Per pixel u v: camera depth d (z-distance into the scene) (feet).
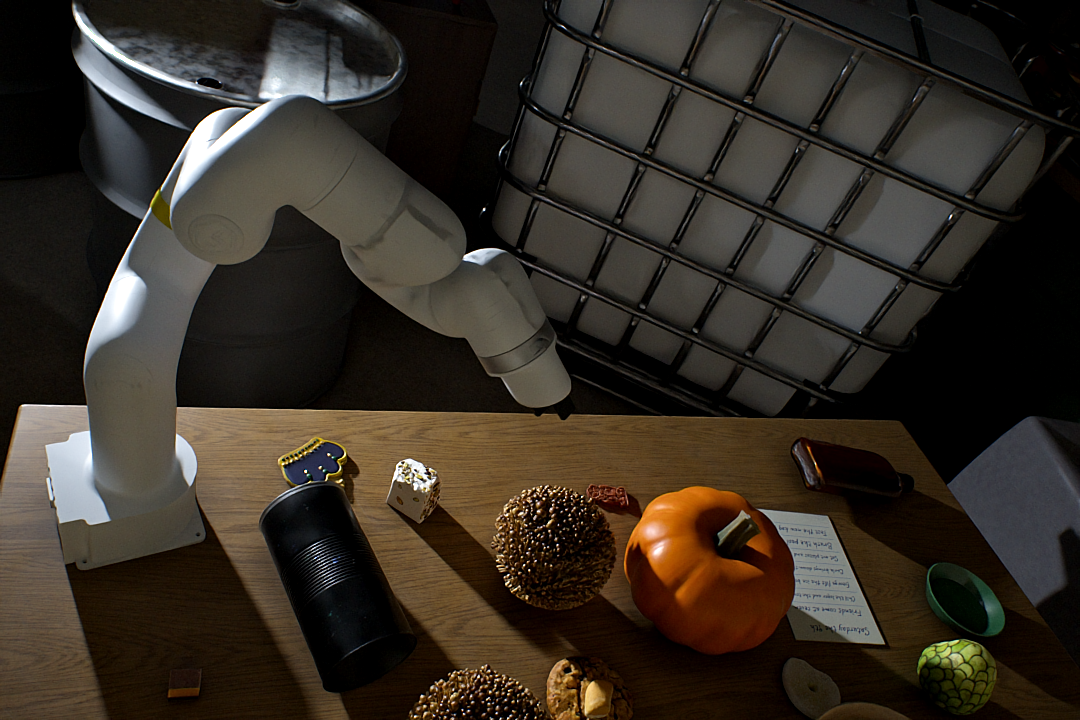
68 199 7.879
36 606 2.693
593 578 3.011
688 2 5.940
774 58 5.842
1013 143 5.662
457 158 7.552
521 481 3.691
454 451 3.705
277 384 6.432
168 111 4.717
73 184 8.059
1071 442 5.538
